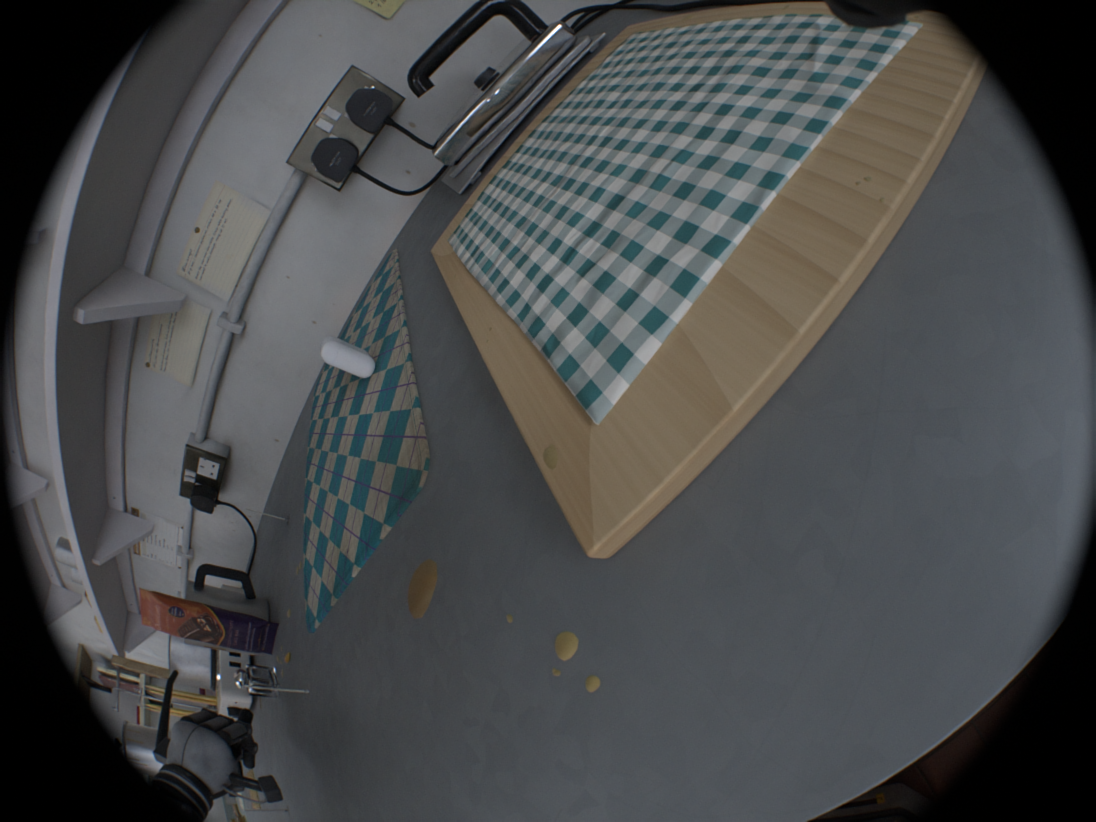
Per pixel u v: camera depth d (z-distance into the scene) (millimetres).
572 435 134
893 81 76
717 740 75
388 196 480
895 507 69
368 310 452
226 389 526
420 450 227
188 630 309
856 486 78
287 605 377
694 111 142
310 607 303
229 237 401
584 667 111
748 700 75
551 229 186
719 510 102
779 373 95
